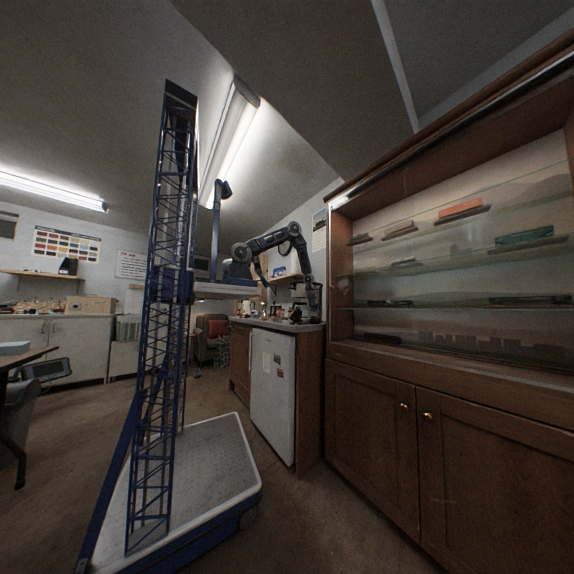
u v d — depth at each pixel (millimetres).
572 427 394
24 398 945
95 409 1445
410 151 716
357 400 823
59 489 800
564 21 616
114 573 460
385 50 606
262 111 973
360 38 580
